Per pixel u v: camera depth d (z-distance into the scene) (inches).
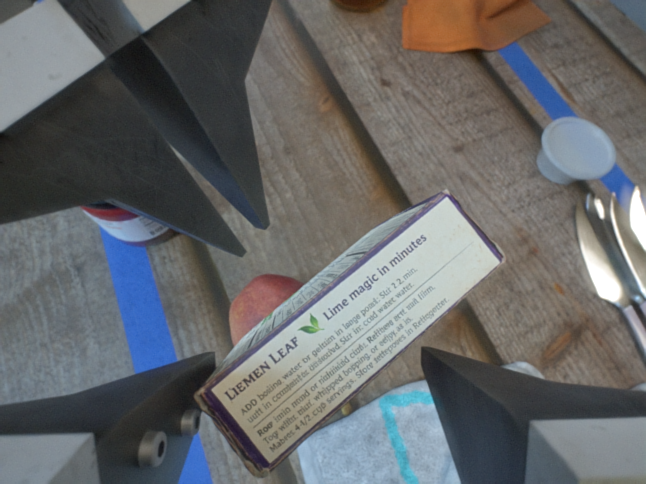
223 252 12.38
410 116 15.24
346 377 3.78
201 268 12.11
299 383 3.74
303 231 12.90
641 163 15.26
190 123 3.62
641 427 2.16
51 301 11.34
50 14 2.46
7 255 11.77
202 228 3.92
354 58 16.24
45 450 2.04
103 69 2.79
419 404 10.10
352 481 9.77
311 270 12.38
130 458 2.58
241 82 3.73
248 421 3.65
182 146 4.19
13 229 12.11
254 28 3.65
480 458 2.94
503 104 15.90
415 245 3.99
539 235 13.58
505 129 15.38
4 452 2.03
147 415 2.83
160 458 2.79
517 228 13.62
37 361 10.68
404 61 16.41
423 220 4.02
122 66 3.52
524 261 13.13
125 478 2.51
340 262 5.02
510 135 15.28
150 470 2.87
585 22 18.42
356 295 3.87
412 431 10.34
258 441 3.64
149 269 11.95
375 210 13.44
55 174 2.70
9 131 2.48
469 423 3.15
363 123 14.91
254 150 4.15
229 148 3.87
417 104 15.52
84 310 11.32
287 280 9.92
